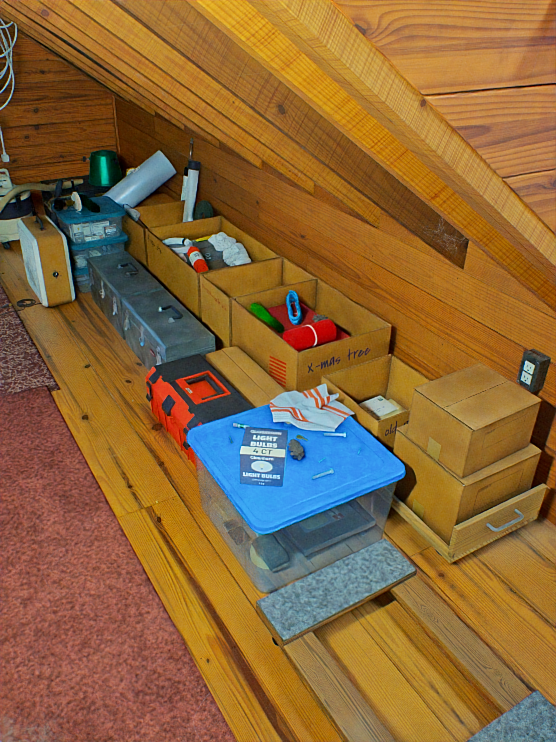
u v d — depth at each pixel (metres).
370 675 1.725
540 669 1.752
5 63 4.426
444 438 1.903
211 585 1.959
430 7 0.852
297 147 2.246
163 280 3.422
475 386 1.981
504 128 1.022
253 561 2.025
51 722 1.593
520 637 1.834
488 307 2.214
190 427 2.310
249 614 1.876
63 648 1.763
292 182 3.067
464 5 0.877
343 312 2.834
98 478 2.345
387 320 2.711
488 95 0.973
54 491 2.274
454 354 2.416
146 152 4.593
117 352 3.086
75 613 1.857
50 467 2.379
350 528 2.110
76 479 2.329
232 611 1.883
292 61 1.081
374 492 2.319
